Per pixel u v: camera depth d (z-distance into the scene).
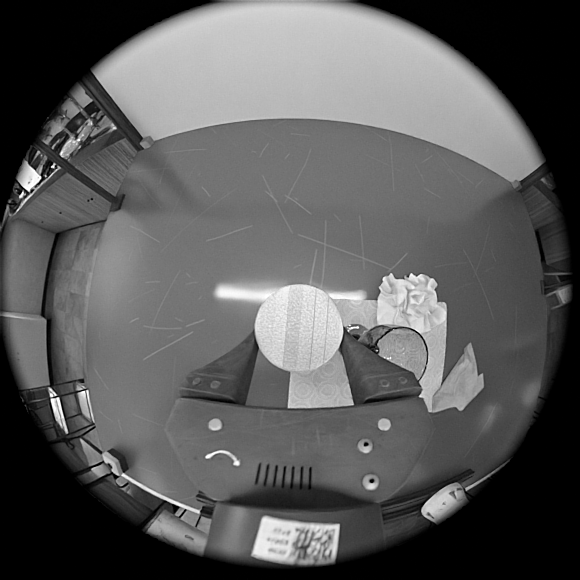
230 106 0.431
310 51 0.248
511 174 0.371
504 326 0.320
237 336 0.370
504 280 0.345
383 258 0.382
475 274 0.358
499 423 0.252
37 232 1.157
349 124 0.468
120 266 0.421
